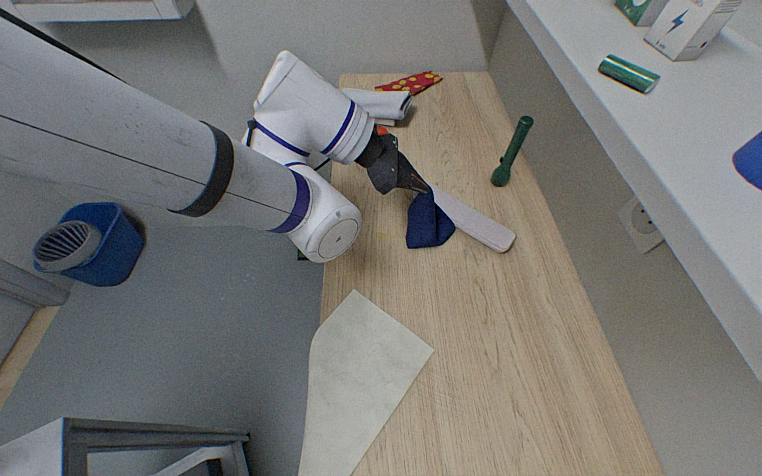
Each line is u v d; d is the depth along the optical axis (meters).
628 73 0.274
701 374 0.385
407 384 0.497
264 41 0.967
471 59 1.026
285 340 1.412
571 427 0.464
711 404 0.375
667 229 0.210
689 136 0.241
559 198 0.668
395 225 0.680
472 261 0.626
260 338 1.418
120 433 0.597
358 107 0.484
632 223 0.472
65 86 0.176
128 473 1.144
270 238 1.731
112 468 1.153
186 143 0.240
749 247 0.184
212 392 1.294
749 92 0.274
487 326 0.551
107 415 1.251
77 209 1.537
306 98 0.430
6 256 1.296
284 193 0.341
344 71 1.051
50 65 0.172
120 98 0.202
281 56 0.415
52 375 1.339
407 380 0.501
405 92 0.832
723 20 0.276
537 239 0.655
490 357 0.522
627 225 0.481
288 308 1.498
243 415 1.245
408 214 0.662
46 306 1.519
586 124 0.579
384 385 0.498
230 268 1.626
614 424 0.465
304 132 0.454
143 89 1.089
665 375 0.433
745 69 0.295
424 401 0.486
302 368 1.343
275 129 0.441
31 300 1.457
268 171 0.321
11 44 0.159
